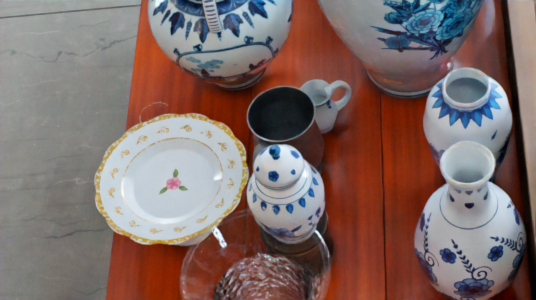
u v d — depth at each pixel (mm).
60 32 3623
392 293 2102
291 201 1957
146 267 2207
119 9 3640
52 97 3482
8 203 3290
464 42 2393
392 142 2283
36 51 3594
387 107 2331
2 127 3447
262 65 2282
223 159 2149
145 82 2458
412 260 2133
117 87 3466
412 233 2164
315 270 2129
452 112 2013
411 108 2321
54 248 3184
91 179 3294
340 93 2367
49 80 3521
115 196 2137
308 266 2123
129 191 2152
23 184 3319
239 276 2167
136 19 3606
